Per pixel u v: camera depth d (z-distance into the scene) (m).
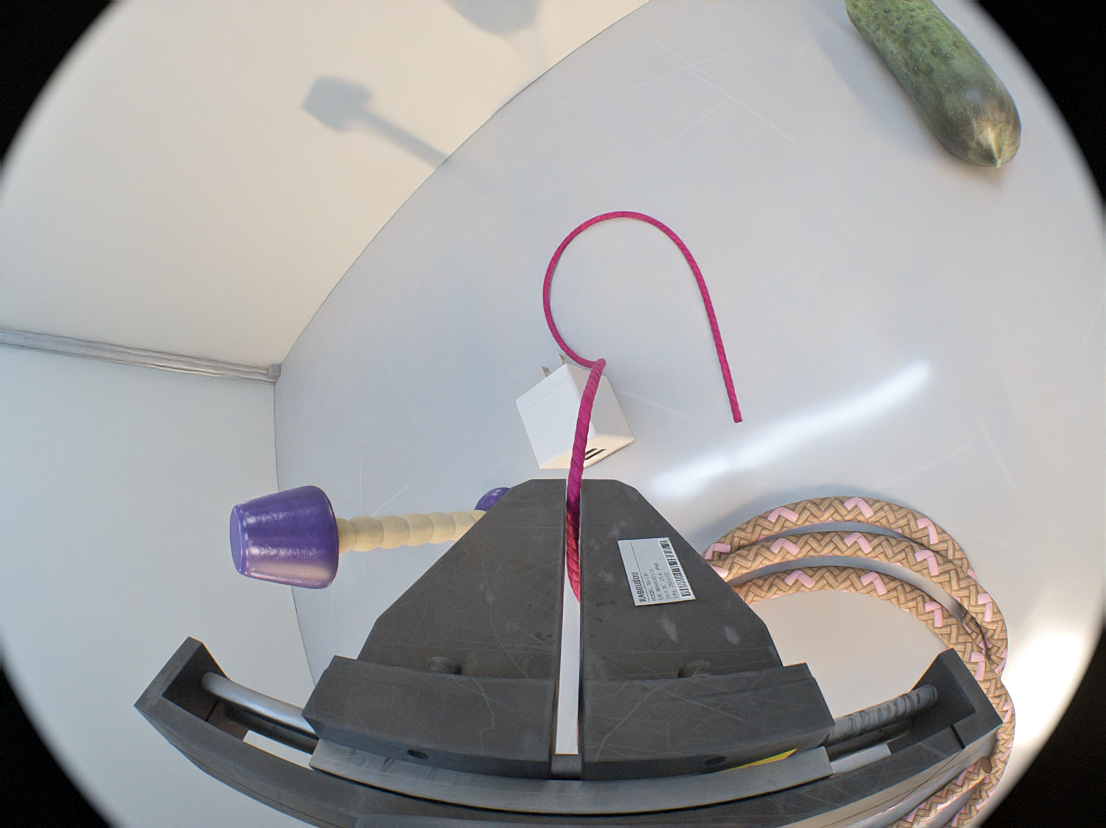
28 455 0.245
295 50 0.197
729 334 0.187
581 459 0.115
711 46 0.193
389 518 0.191
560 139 0.267
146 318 0.377
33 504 0.237
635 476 0.212
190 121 0.204
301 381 0.525
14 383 0.239
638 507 0.104
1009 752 0.056
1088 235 0.060
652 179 0.219
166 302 0.374
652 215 0.218
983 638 0.087
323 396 0.465
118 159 0.188
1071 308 0.074
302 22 0.177
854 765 0.114
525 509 0.104
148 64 0.135
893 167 0.132
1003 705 0.065
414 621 0.068
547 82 0.284
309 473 0.477
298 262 0.420
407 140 0.322
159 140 0.201
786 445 0.167
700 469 0.191
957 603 0.105
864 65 0.132
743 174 0.184
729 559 0.161
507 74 0.282
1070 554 0.068
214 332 0.467
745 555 0.158
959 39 0.064
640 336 0.217
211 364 0.517
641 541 0.090
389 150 0.327
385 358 0.375
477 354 0.295
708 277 0.196
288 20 0.170
